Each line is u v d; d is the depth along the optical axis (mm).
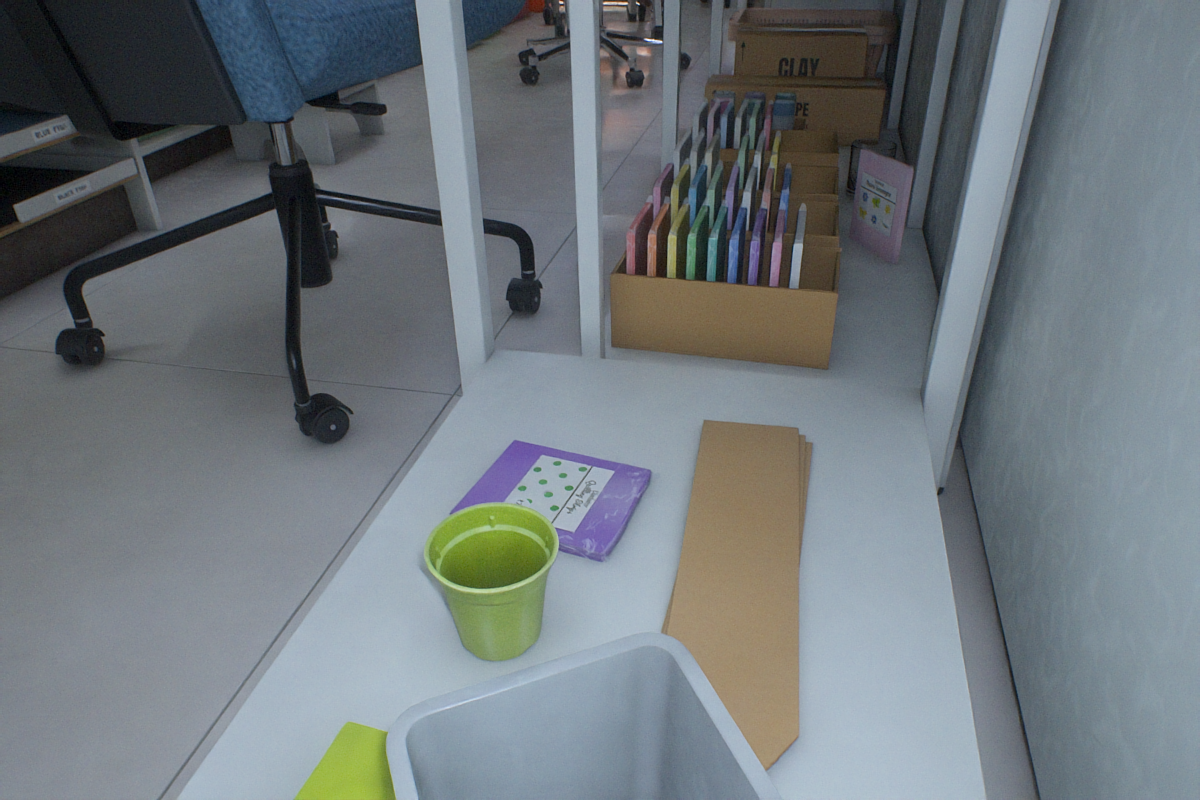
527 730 432
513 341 1401
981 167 780
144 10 871
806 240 1150
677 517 759
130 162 1785
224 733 574
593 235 962
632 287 1048
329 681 610
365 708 590
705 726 406
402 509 775
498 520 645
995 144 767
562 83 3138
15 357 1383
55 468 1117
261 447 1151
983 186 788
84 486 1083
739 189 1318
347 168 2259
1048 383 691
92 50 928
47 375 1330
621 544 730
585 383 962
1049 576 640
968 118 1158
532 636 624
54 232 1674
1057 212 715
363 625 655
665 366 992
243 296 1572
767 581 676
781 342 1036
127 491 1072
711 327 1049
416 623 656
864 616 654
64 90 976
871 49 2261
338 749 532
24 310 1536
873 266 1308
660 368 988
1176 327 474
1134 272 541
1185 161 485
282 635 863
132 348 1403
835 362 1055
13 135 1515
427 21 822
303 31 939
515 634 607
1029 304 770
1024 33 718
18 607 903
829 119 1857
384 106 1188
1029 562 692
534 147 2403
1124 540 513
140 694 803
